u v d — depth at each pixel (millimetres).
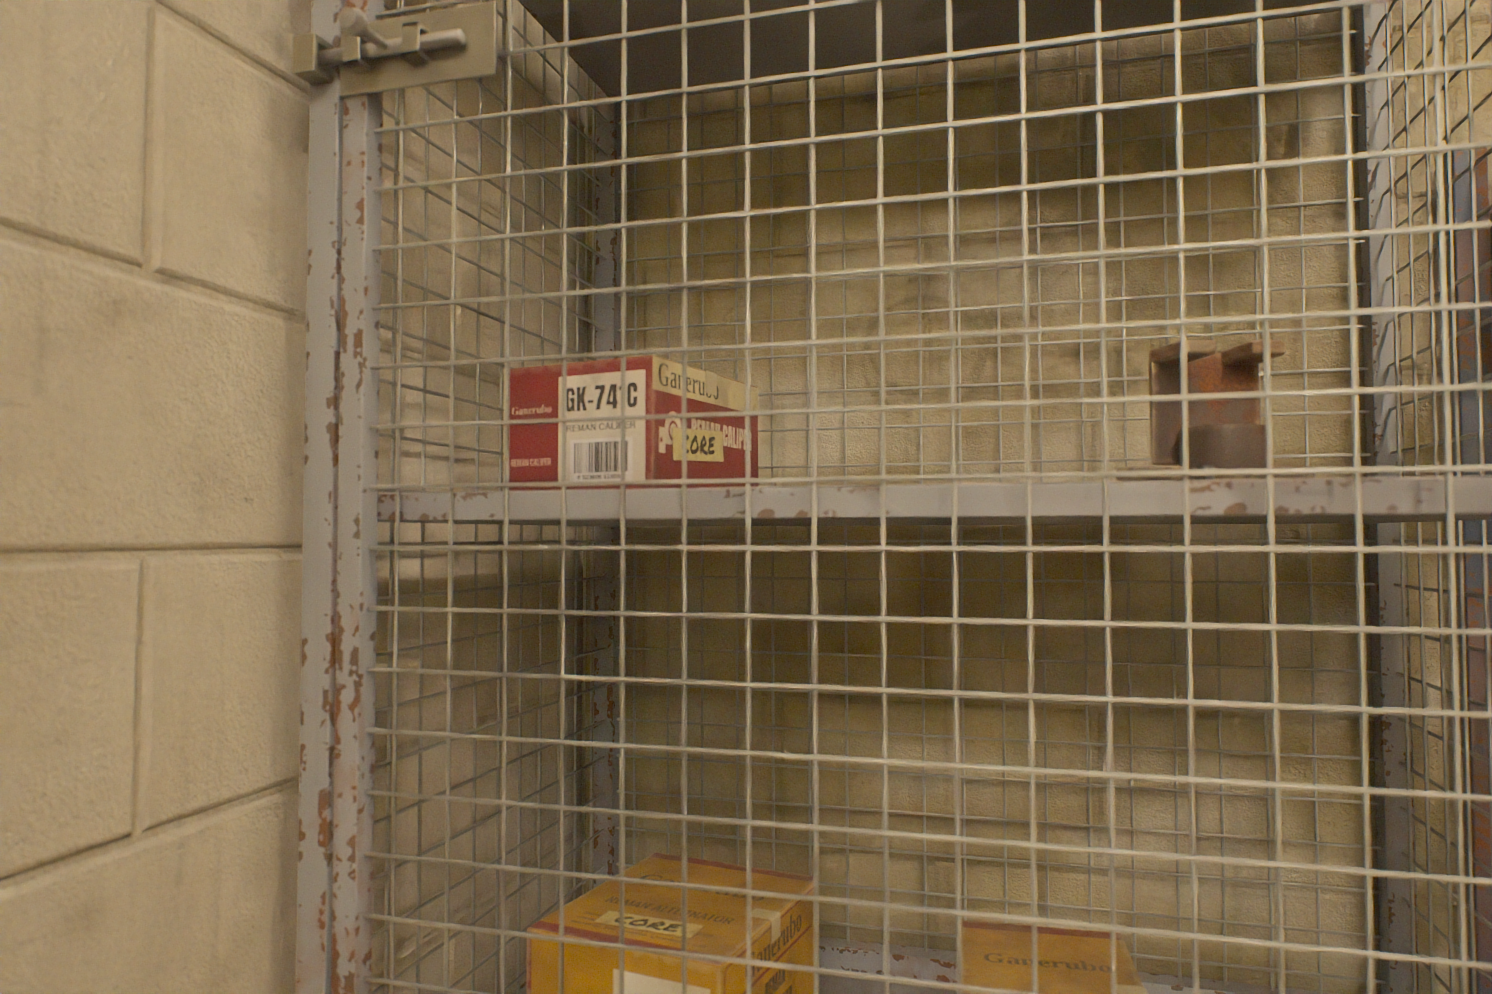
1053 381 1240
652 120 1404
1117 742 1227
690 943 877
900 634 1304
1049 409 1263
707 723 1347
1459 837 601
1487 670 891
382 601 977
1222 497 669
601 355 764
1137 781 1219
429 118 1066
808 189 1361
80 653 662
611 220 1401
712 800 1366
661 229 1419
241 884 796
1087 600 1242
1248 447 834
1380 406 1130
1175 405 900
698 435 954
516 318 1246
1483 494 628
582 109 1444
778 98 1378
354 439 812
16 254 623
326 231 828
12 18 623
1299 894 1168
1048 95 1278
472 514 825
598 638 1383
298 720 861
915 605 1301
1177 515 678
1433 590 1012
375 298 830
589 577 1331
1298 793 1170
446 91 1099
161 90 732
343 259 822
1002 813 1261
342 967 797
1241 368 905
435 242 808
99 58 682
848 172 1347
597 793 1374
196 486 757
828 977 1256
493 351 1190
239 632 798
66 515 654
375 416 828
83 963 661
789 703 1342
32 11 636
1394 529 1122
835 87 1356
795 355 1332
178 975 735
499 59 1213
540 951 907
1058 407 1260
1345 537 1167
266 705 825
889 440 1318
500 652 1107
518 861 1144
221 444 782
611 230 1401
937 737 1263
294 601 859
